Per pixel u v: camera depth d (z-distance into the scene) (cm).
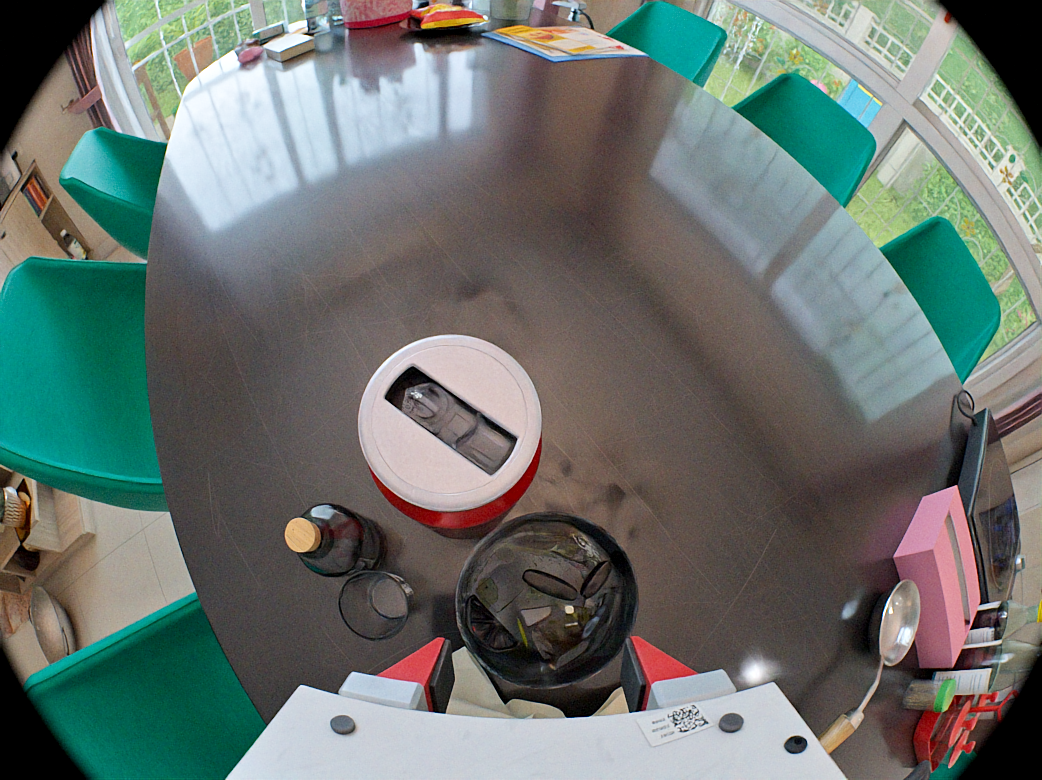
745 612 24.7
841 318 38.5
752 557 26.5
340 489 25.4
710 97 60.5
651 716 6.9
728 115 57.6
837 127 67.9
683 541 26.6
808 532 27.7
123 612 66.5
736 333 34.5
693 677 8.7
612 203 39.3
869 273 44.6
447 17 55.9
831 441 31.4
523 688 21.7
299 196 35.7
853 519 28.5
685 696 8.0
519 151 41.5
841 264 43.4
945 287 60.1
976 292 50.4
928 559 22.3
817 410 32.5
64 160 55.3
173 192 35.7
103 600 65.1
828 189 81.2
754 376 32.9
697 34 81.6
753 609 24.9
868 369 36.1
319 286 31.4
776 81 72.6
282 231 33.5
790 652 23.4
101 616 62.2
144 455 45.0
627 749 6.0
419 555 24.4
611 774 5.3
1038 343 48.3
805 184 51.5
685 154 46.7
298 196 35.7
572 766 5.6
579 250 35.8
